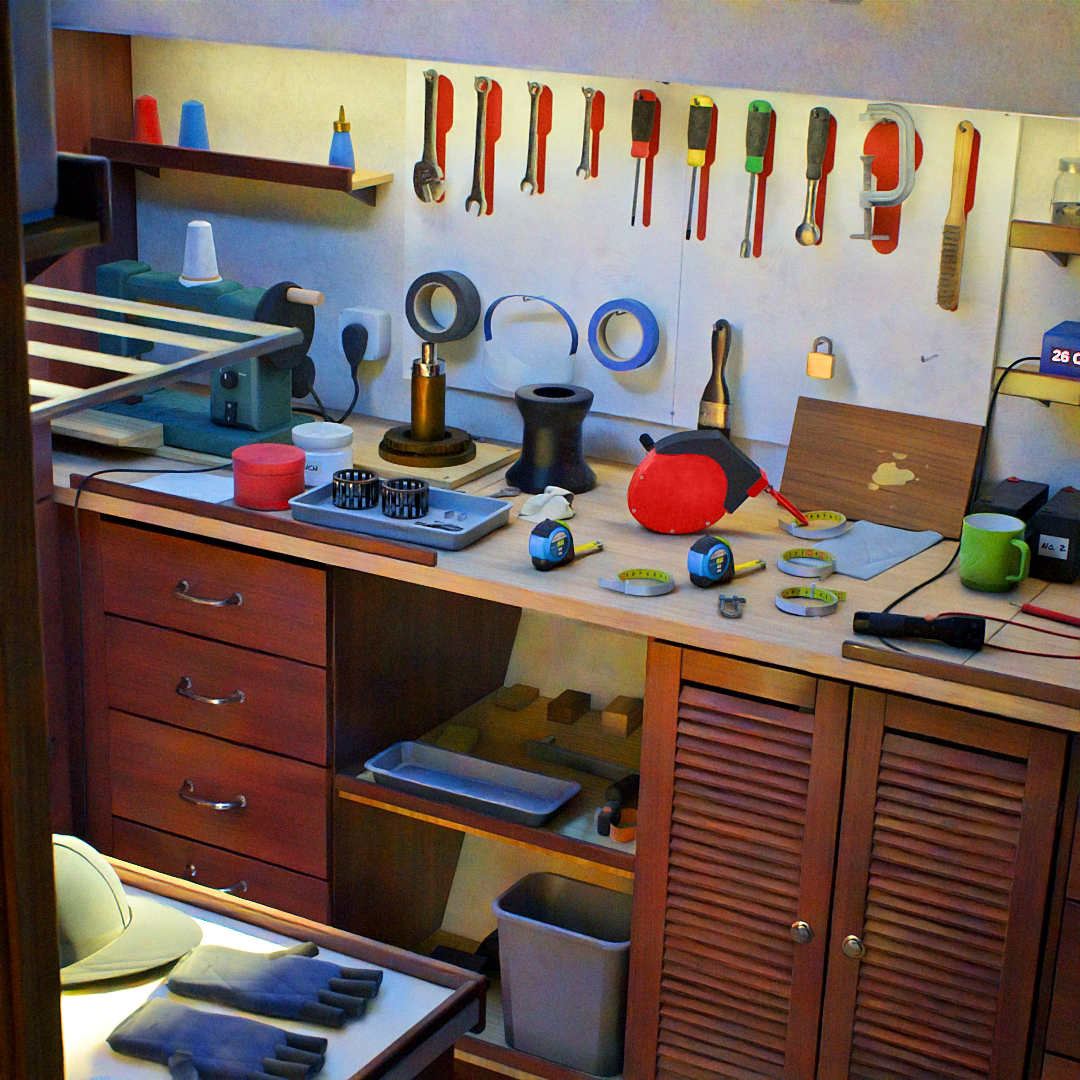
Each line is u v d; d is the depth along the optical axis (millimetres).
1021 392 3014
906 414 3226
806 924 2911
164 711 3377
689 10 2902
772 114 3205
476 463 3442
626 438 3509
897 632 2796
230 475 3390
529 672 3669
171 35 3341
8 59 1067
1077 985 2738
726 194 3280
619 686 3594
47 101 1208
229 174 3580
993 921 2784
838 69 2875
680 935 3023
